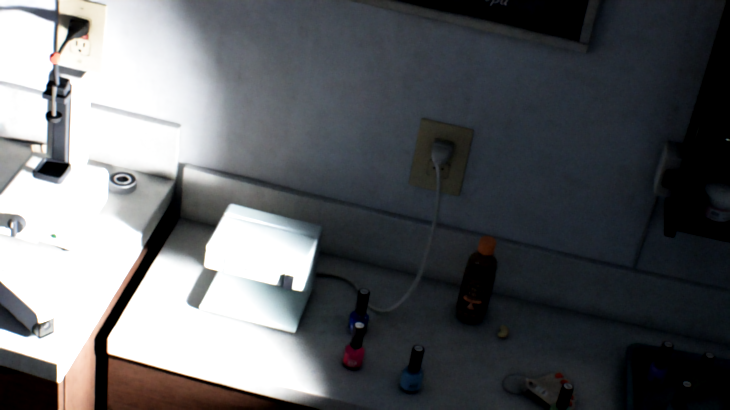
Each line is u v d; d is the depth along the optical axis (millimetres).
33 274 1848
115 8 2007
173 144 2082
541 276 2068
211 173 2098
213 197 2116
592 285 2058
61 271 1865
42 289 1822
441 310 2043
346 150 2048
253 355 1881
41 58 2076
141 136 2087
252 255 1886
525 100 1948
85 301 1816
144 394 1907
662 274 2046
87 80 1902
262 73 2011
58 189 1919
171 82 2050
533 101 1947
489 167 2014
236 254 1888
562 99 1936
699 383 1918
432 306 2048
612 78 1905
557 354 1988
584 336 2037
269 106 2037
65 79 1879
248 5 1961
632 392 1879
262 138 2067
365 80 1983
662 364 1927
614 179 1982
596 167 1979
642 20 1853
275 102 2031
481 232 2072
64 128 1912
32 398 1770
